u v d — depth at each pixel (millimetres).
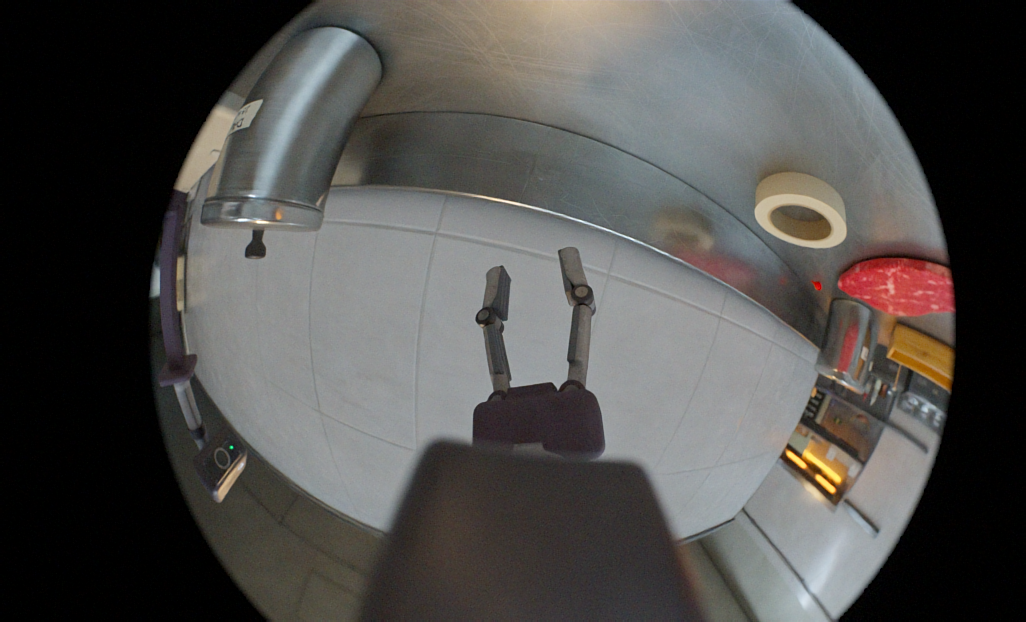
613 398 297
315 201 93
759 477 483
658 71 78
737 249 242
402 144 165
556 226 238
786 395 387
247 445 215
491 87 127
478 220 225
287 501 794
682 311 281
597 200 210
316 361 229
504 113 169
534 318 259
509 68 103
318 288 208
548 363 273
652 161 200
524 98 143
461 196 200
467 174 187
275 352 209
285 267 186
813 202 88
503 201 201
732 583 957
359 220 200
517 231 234
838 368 203
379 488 294
